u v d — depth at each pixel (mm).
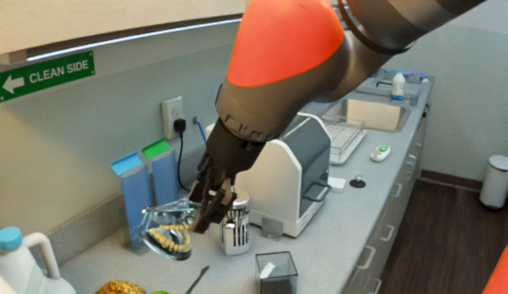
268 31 414
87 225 933
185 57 1182
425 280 1914
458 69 2615
